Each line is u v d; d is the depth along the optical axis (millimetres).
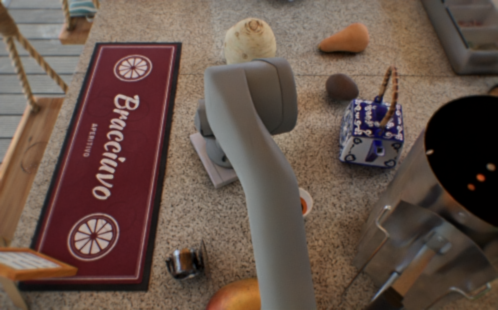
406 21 1014
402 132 693
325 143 792
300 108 845
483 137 525
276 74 304
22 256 604
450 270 441
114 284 628
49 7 2548
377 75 903
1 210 1043
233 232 681
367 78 896
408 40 972
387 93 870
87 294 622
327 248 666
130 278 632
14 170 1114
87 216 693
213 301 529
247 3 1054
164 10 1034
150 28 992
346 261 654
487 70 892
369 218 626
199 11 1033
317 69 913
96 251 657
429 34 985
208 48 952
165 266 648
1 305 611
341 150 741
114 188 725
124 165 754
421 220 427
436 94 869
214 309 514
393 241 492
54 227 681
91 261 647
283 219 258
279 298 259
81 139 789
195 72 905
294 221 261
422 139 429
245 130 269
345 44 912
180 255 603
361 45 904
